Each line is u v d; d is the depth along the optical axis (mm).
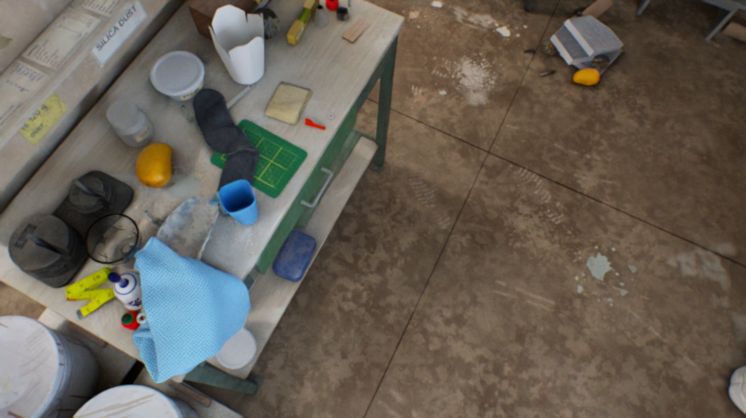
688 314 1838
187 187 1095
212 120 1139
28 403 1306
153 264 930
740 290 1881
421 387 1707
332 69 1232
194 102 1169
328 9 1306
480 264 1884
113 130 1144
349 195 1801
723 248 1945
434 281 1853
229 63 1123
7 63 866
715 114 2189
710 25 2390
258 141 1142
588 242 1934
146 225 1058
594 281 1875
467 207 1974
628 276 1887
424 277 1857
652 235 1955
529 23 2352
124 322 947
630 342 1791
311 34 1272
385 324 1785
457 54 2266
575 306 1835
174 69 1159
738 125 2171
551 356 1762
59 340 1410
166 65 1163
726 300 1864
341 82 1218
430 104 2155
